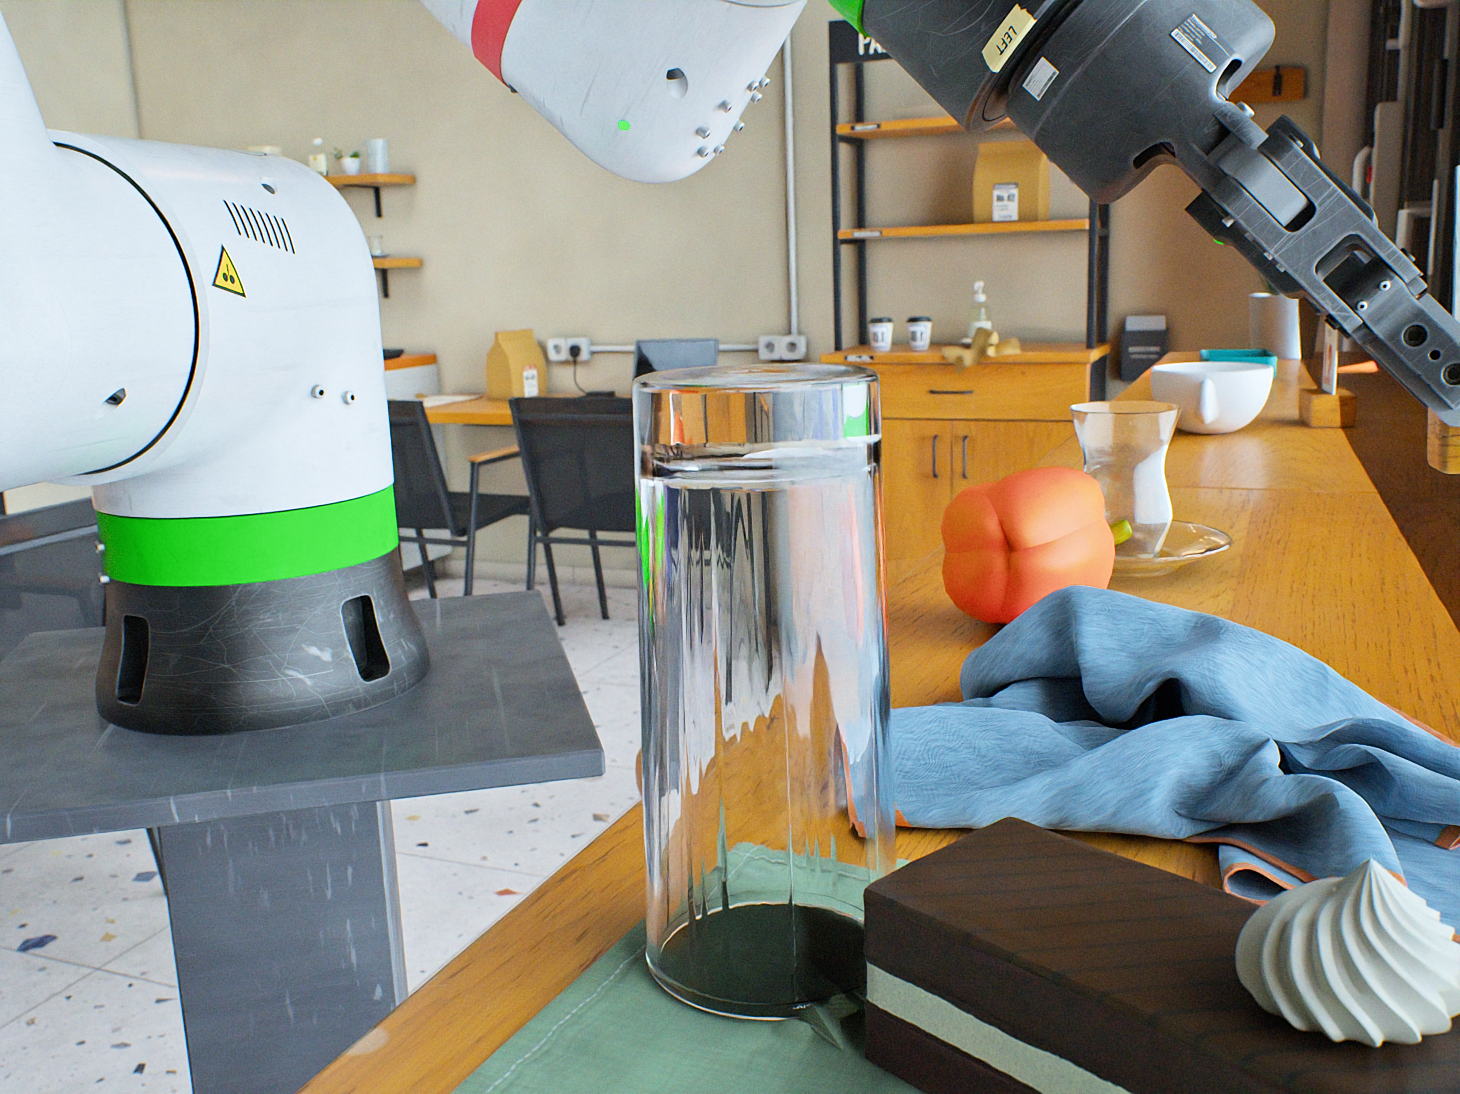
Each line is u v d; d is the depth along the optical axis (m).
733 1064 0.298
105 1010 2.349
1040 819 0.402
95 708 0.639
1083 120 0.424
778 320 4.772
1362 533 0.804
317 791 0.538
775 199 4.684
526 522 5.353
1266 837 0.392
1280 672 0.441
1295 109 4.011
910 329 4.311
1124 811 0.395
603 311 5.029
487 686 0.650
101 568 2.570
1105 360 4.341
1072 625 0.471
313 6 5.238
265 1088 0.660
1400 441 1.150
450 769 0.548
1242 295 4.172
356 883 0.650
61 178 0.461
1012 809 0.404
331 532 0.610
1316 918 0.228
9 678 0.692
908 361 4.200
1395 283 0.386
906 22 0.434
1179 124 0.409
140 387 0.490
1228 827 0.403
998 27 0.413
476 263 5.196
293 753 0.569
